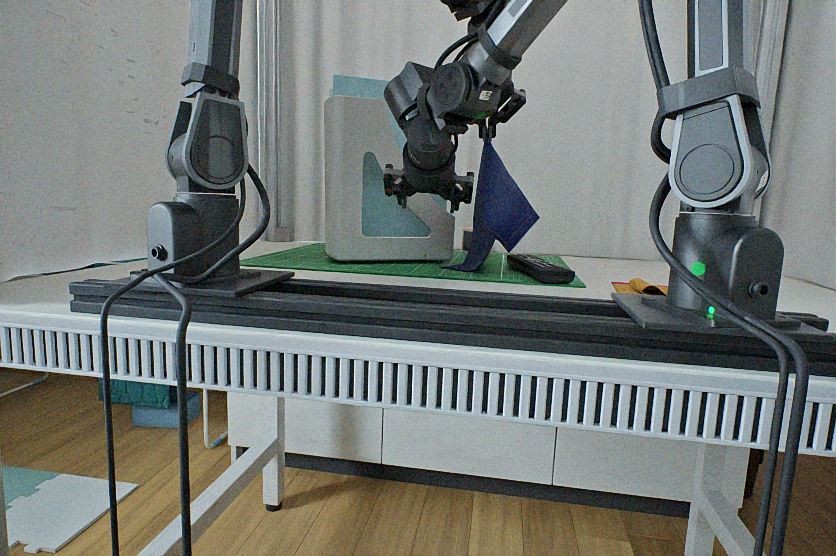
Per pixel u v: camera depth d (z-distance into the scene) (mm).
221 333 482
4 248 676
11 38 684
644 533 1419
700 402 391
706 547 1253
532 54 1233
